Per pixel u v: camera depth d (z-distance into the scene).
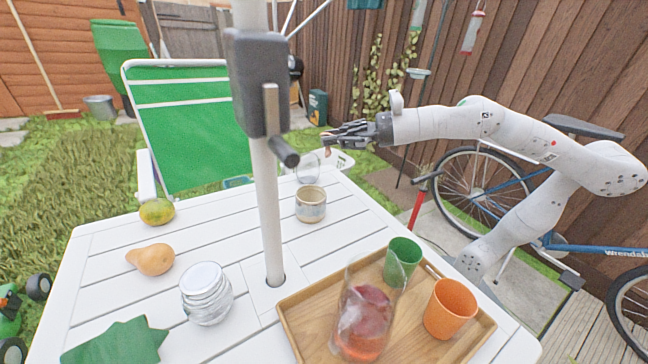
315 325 0.446
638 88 1.071
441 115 0.455
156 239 0.594
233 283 0.512
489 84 1.581
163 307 0.458
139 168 0.940
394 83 2.246
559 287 1.405
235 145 1.343
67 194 1.755
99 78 3.045
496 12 1.447
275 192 0.386
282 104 0.289
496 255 0.765
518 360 0.429
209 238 0.611
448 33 1.729
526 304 1.296
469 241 1.671
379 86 2.418
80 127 2.736
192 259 0.554
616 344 1.152
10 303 0.953
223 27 4.541
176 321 0.439
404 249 0.538
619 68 1.089
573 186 0.567
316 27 3.129
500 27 1.452
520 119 0.451
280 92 0.280
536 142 0.453
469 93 1.703
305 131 3.180
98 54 2.937
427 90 1.973
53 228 1.431
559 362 1.067
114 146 2.396
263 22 0.260
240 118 0.297
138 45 2.758
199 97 1.184
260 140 0.326
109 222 0.628
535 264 1.545
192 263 0.545
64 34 2.714
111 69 2.720
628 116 1.120
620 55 1.078
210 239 0.608
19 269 1.237
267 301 0.484
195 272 0.401
